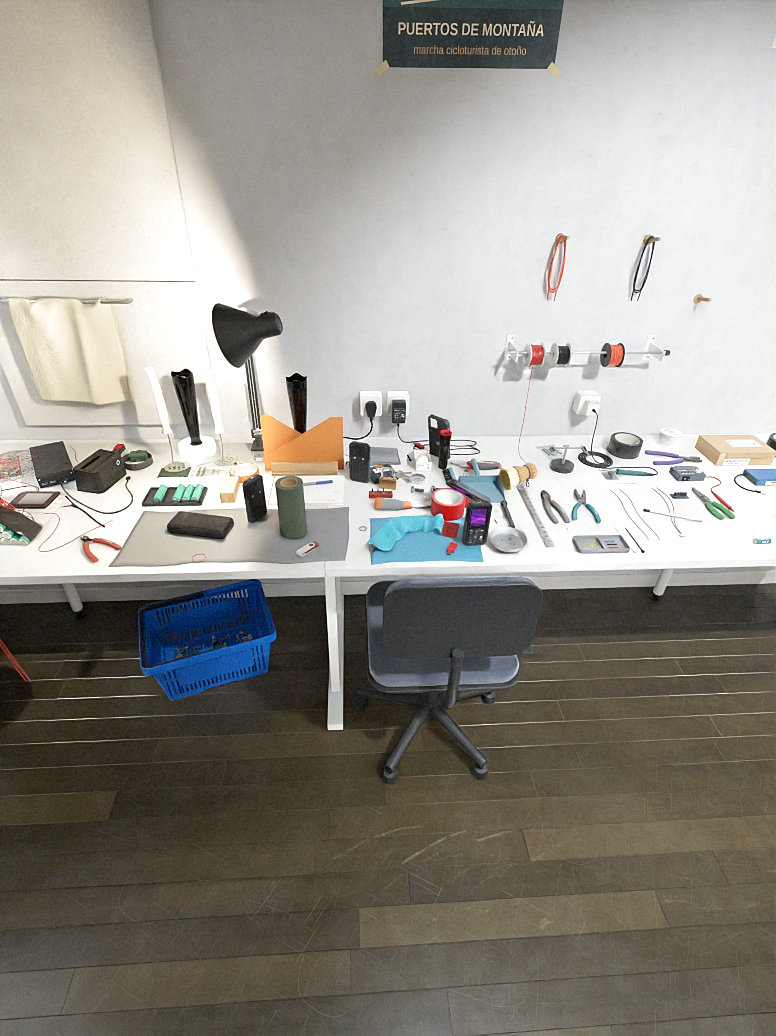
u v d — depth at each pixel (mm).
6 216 1387
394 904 1341
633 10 1244
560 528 1418
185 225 1423
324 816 1512
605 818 1523
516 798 1565
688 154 1417
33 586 2137
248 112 1310
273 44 1241
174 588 2179
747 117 1377
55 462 1570
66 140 1303
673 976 1235
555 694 1866
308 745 1689
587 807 1548
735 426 1905
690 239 1538
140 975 1217
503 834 1482
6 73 1226
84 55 1216
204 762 1636
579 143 1388
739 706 1840
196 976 1217
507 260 1541
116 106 1272
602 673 1944
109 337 1550
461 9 1224
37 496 1478
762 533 1418
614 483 1615
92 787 1566
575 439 1853
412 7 1217
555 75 1303
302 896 1351
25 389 1652
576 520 1450
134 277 1488
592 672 1947
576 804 1554
